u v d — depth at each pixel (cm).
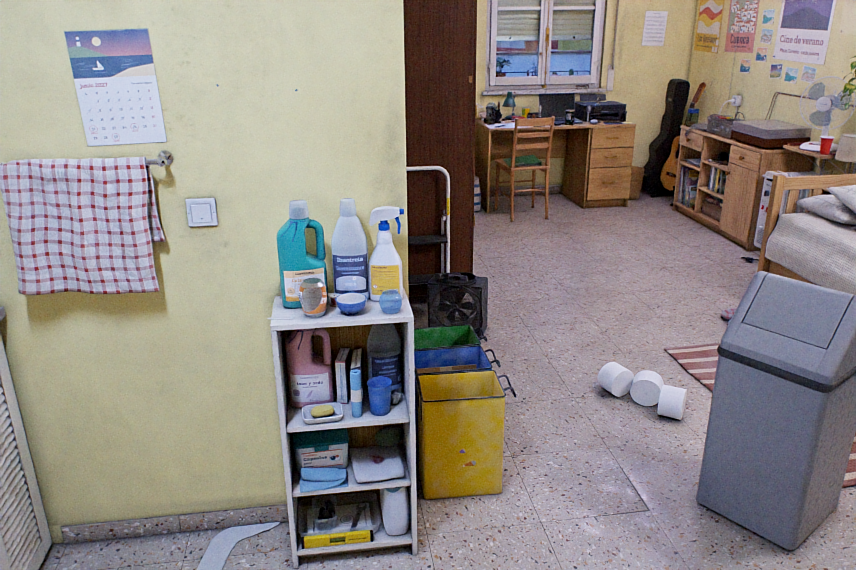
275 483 242.7
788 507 226.6
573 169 654.3
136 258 200.1
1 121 190.1
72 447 227.0
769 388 221.9
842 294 215.1
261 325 221.5
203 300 215.9
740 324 229.2
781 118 536.1
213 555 231.9
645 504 254.8
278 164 204.7
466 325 302.2
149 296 213.0
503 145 658.5
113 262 200.0
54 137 193.4
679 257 508.6
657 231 568.9
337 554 232.5
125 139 196.1
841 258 347.9
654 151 659.9
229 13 188.8
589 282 463.4
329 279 219.3
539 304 429.4
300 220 199.7
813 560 228.1
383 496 227.6
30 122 191.2
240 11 189.0
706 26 631.3
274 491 243.7
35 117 191.0
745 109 580.9
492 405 246.9
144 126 195.6
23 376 216.2
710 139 569.9
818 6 489.4
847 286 340.9
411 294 420.2
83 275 199.7
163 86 192.8
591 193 629.4
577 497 258.7
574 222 595.3
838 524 243.9
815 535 238.9
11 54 184.8
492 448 253.5
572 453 284.4
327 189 209.3
